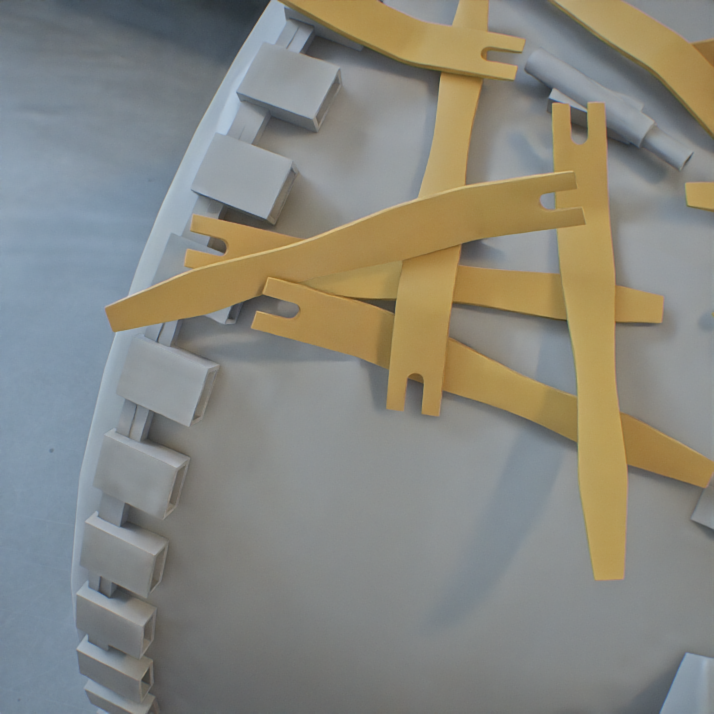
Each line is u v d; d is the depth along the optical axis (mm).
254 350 500
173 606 550
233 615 539
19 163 1132
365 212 493
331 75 493
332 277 486
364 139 498
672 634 474
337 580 512
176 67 1166
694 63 482
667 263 474
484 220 468
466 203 467
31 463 1013
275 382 499
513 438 479
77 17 1198
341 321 481
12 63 1180
